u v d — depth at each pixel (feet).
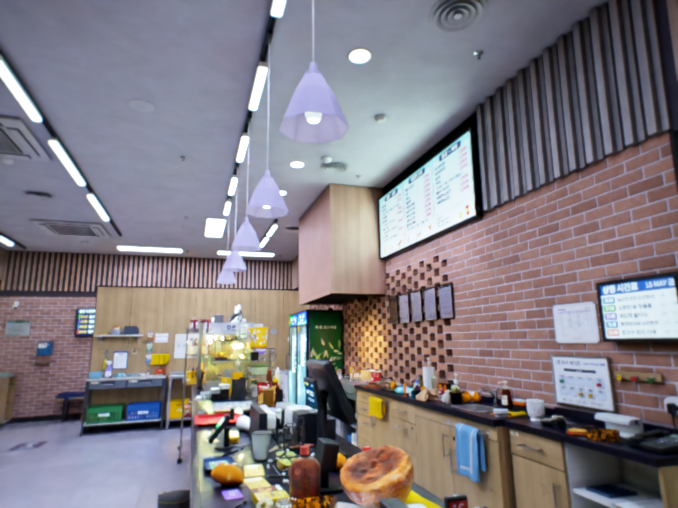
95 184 18.355
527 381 10.439
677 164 7.461
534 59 10.538
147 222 24.048
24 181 17.997
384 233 18.183
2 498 14.574
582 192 9.205
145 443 21.772
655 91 7.831
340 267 17.890
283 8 8.872
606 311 8.322
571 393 9.188
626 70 8.326
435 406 11.293
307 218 22.019
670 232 7.520
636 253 8.051
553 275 9.840
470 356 12.590
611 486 7.666
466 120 13.310
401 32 9.585
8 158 15.767
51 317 30.529
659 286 7.432
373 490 4.041
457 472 10.397
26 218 23.107
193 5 8.793
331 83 11.390
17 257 30.483
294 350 24.986
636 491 7.604
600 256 8.738
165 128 13.673
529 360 10.418
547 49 10.147
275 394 10.012
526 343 10.515
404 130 13.951
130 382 24.971
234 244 11.845
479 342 12.206
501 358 11.343
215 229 25.386
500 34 9.721
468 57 10.461
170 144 14.754
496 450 9.132
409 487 4.121
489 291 11.887
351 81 11.315
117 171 17.007
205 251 31.695
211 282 34.003
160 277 32.968
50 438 23.734
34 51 10.175
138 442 22.043
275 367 28.661
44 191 19.149
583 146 9.195
